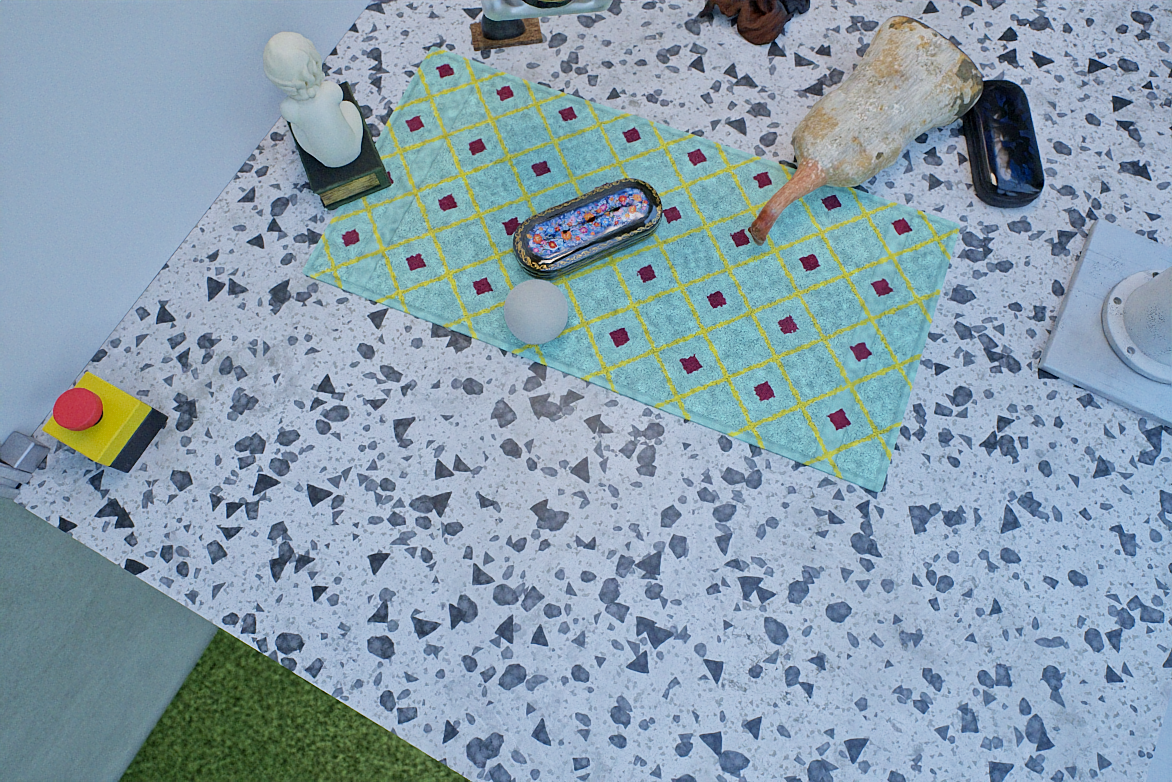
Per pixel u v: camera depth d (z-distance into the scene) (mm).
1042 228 847
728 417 780
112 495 765
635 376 795
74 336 777
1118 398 773
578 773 683
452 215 856
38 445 762
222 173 860
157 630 1360
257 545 748
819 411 781
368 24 945
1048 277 829
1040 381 792
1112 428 776
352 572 739
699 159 875
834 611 723
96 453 723
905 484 760
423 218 855
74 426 705
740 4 910
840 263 832
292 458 775
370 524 754
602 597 730
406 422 786
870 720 694
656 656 713
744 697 701
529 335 765
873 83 823
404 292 827
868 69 835
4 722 1098
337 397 795
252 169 882
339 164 830
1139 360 774
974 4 944
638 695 702
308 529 753
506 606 728
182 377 804
